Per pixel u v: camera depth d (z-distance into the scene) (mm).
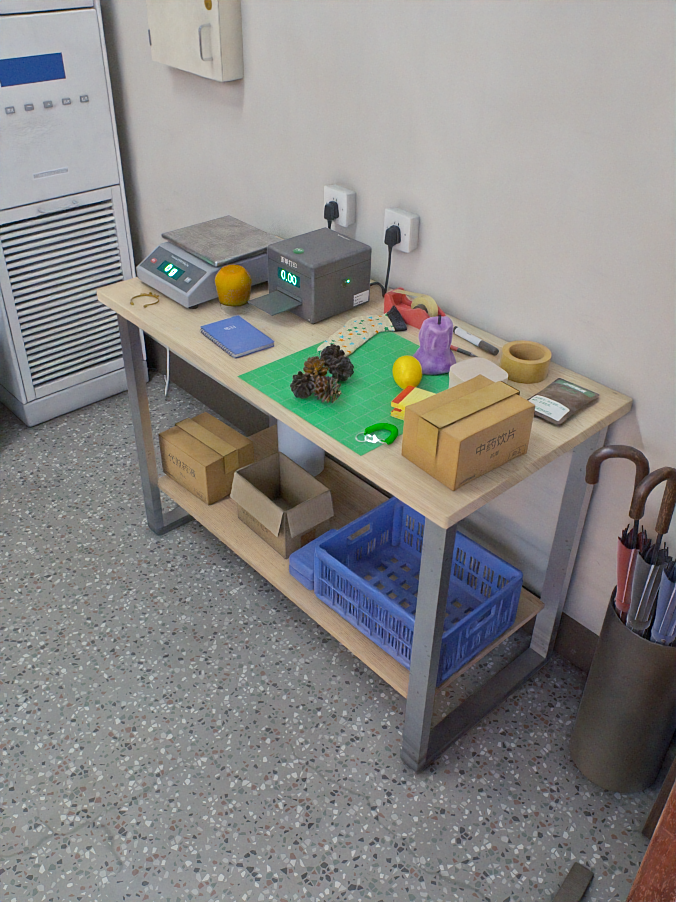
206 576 2429
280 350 1883
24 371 2913
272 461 2317
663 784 1734
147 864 1744
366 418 1661
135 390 2265
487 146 1781
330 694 2099
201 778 1904
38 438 2976
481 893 1709
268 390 1739
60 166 2678
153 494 2471
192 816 1830
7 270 2783
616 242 1642
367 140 2033
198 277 2017
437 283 2040
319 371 1760
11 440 2963
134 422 2353
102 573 2432
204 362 1846
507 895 1707
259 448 2608
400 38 1845
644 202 1569
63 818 1822
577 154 1633
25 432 3005
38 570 2437
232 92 2348
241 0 2179
